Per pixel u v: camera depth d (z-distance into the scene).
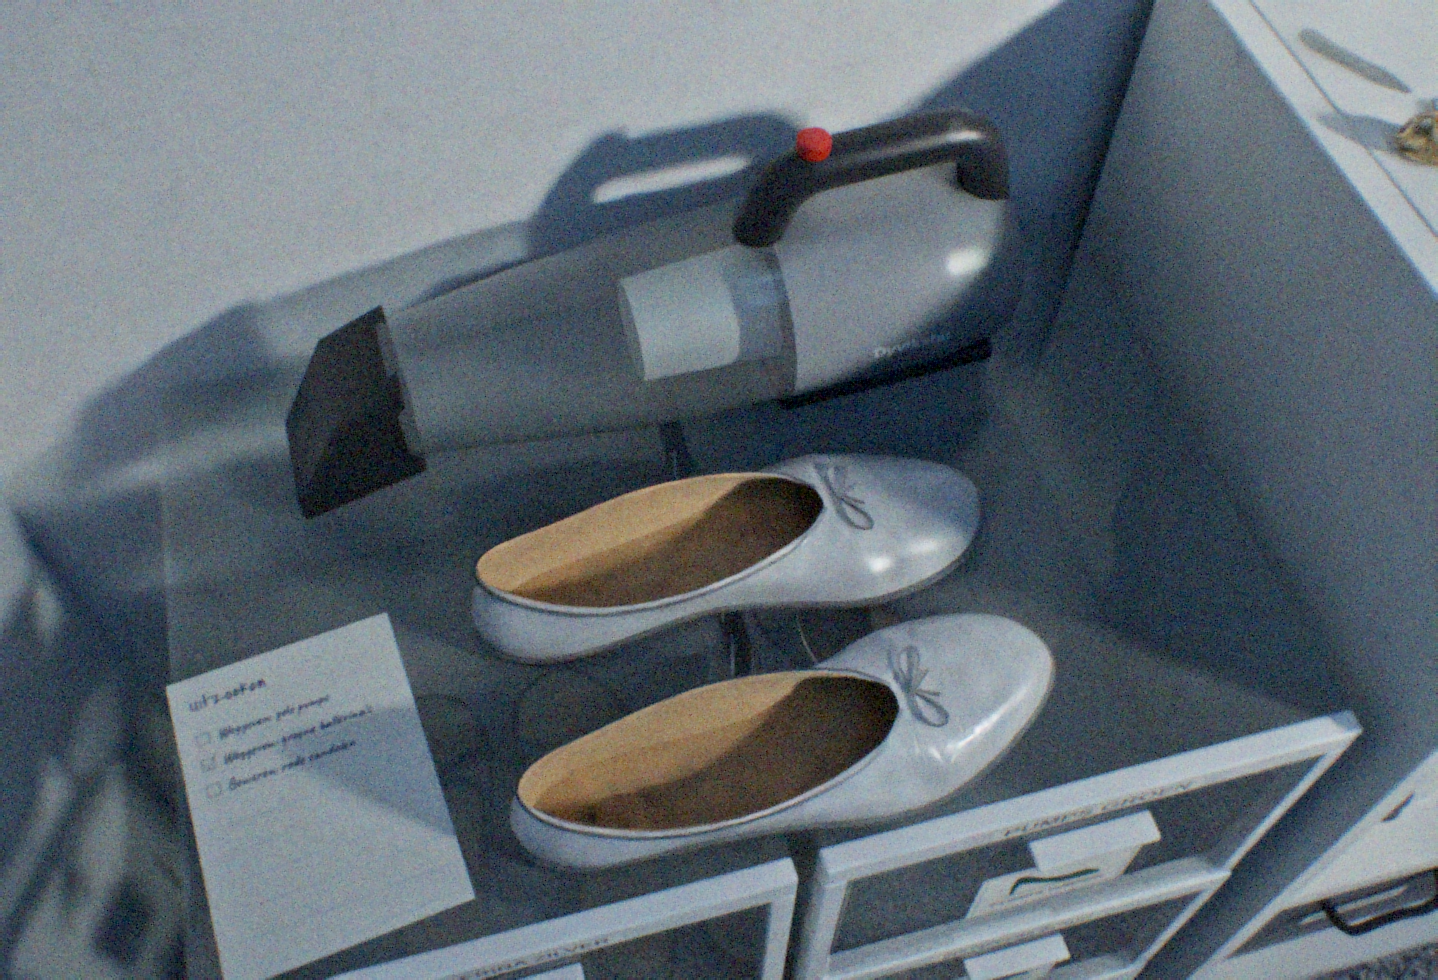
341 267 0.711
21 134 0.600
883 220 0.652
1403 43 0.621
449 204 0.695
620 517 0.653
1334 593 0.646
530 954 0.566
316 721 0.623
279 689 0.632
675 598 0.613
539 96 0.655
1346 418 0.608
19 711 0.741
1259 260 0.647
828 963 0.739
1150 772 0.605
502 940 0.567
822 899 0.611
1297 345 0.632
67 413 0.746
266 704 0.628
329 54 0.607
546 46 0.633
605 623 0.616
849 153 0.618
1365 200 0.565
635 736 0.597
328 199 0.673
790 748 0.605
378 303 0.739
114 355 0.720
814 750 0.605
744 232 0.642
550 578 0.653
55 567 0.850
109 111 0.602
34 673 0.775
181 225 0.662
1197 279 0.705
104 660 0.905
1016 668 0.604
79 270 0.669
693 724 0.602
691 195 0.734
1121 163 0.756
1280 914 0.950
